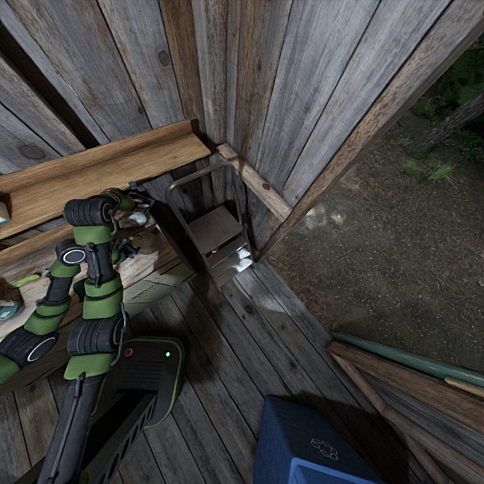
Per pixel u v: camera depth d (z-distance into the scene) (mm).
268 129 764
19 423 1175
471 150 3253
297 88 563
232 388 1384
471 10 230
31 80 522
